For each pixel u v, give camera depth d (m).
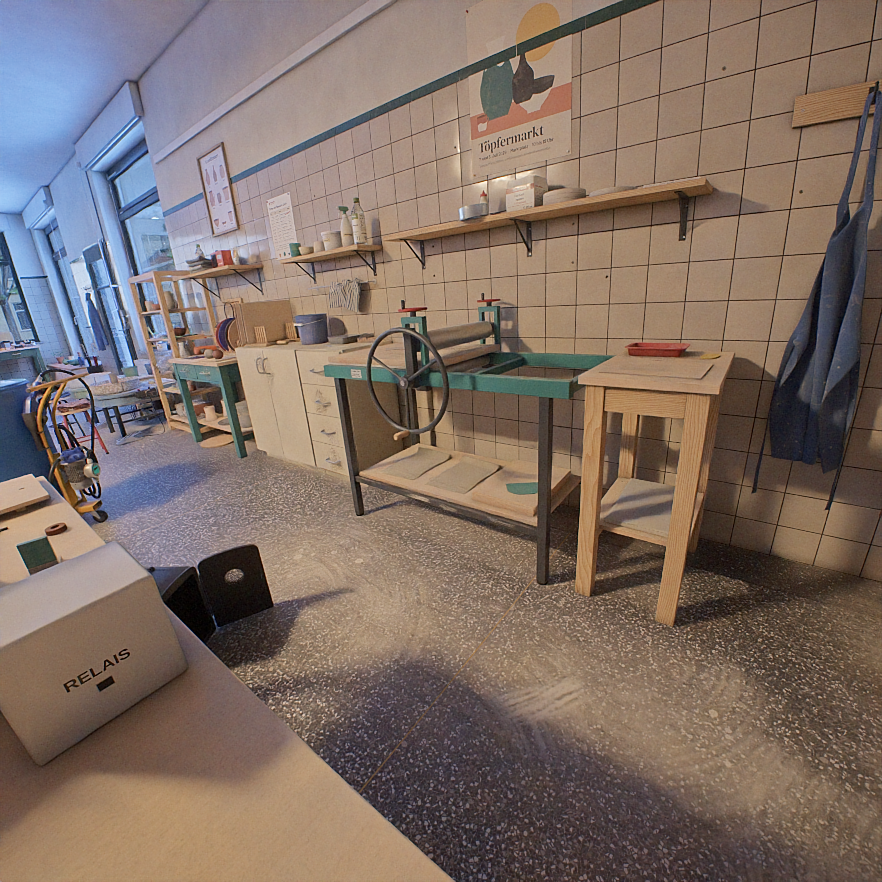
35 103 3.748
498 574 1.801
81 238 5.809
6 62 3.072
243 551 1.575
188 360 3.486
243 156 3.043
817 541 1.629
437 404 2.646
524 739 1.122
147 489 2.961
